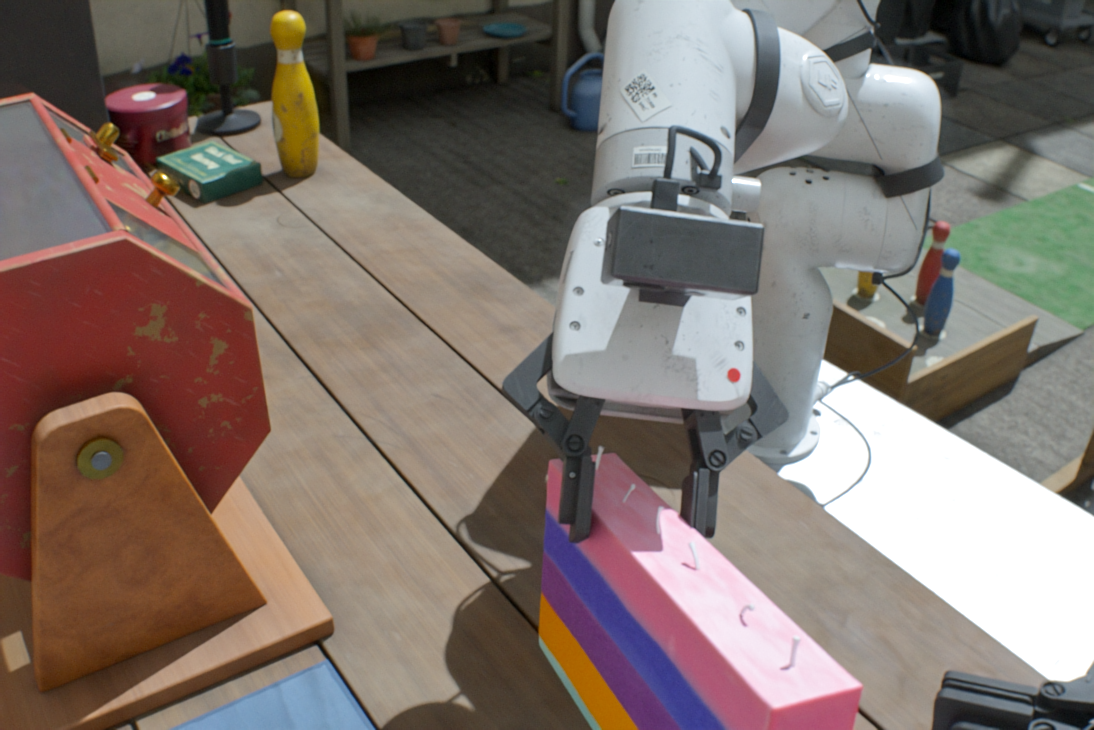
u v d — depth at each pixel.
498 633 0.720
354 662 0.692
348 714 0.653
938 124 0.906
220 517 0.784
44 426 0.551
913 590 0.766
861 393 1.206
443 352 1.030
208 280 0.603
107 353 0.580
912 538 0.991
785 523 0.829
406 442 0.904
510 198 3.145
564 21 3.652
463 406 0.953
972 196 3.336
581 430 0.492
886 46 4.301
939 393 2.157
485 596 0.751
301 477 0.857
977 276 2.819
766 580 0.773
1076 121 4.134
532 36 3.662
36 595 0.593
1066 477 1.999
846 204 0.940
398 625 0.723
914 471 1.082
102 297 0.562
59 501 0.571
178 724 0.637
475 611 0.737
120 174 0.735
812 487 1.055
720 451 0.498
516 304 1.116
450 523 0.817
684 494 0.509
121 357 0.587
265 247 1.214
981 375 2.249
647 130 0.512
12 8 1.094
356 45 3.309
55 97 1.173
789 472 1.075
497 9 3.944
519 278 2.710
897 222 0.931
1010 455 2.124
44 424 0.552
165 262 0.576
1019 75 4.683
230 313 0.618
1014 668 0.699
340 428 0.917
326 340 1.041
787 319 1.004
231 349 0.631
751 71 0.546
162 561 0.637
